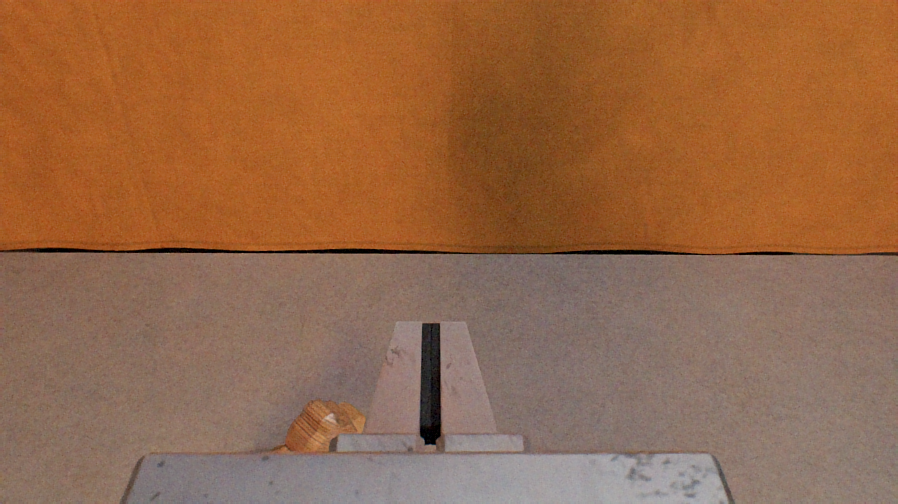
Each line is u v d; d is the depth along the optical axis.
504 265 0.900
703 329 0.809
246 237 0.902
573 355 0.771
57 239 0.905
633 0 0.731
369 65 0.770
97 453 0.656
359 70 0.774
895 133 0.824
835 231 0.909
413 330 0.151
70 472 0.639
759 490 0.637
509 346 0.781
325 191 0.867
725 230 0.905
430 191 0.867
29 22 0.730
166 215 0.886
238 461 0.094
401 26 0.743
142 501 0.088
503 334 0.796
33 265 0.882
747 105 0.800
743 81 0.783
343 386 0.729
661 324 0.815
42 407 0.699
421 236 0.909
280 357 0.761
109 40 0.748
